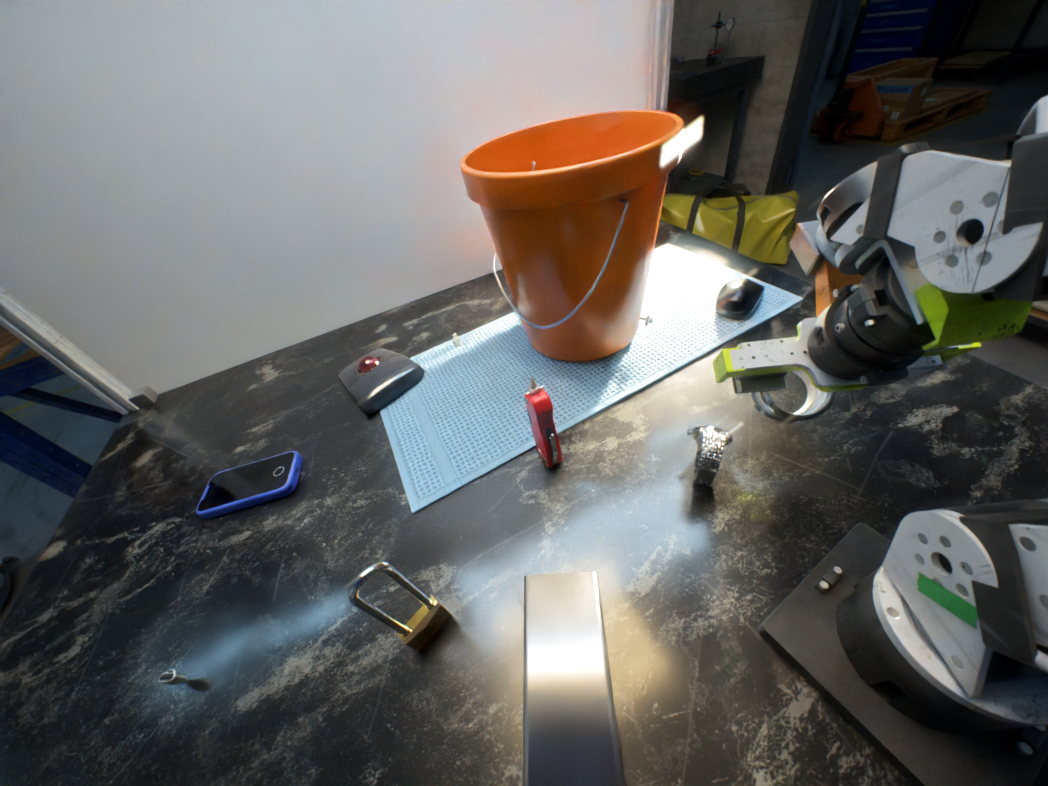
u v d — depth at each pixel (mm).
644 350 562
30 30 425
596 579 338
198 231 602
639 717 277
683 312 611
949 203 171
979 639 184
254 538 451
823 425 423
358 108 585
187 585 422
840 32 4753
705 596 325
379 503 456
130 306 626
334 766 287
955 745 228
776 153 2293
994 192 153
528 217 401
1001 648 171
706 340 554
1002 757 221
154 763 307
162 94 497
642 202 401
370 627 356
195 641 375
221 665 354
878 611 235
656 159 365
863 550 315
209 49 489
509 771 269
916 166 184
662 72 700
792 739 255
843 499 362
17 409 2494
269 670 344
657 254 763
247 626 377
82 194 525
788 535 348
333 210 656
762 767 248
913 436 394
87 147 500
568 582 339
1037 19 3745
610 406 500
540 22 605
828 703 264
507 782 265
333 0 505
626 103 731
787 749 252
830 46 1978
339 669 335
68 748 325
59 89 460
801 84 2044
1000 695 191
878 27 4371
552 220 395
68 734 333
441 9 552
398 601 369
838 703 254
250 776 291
